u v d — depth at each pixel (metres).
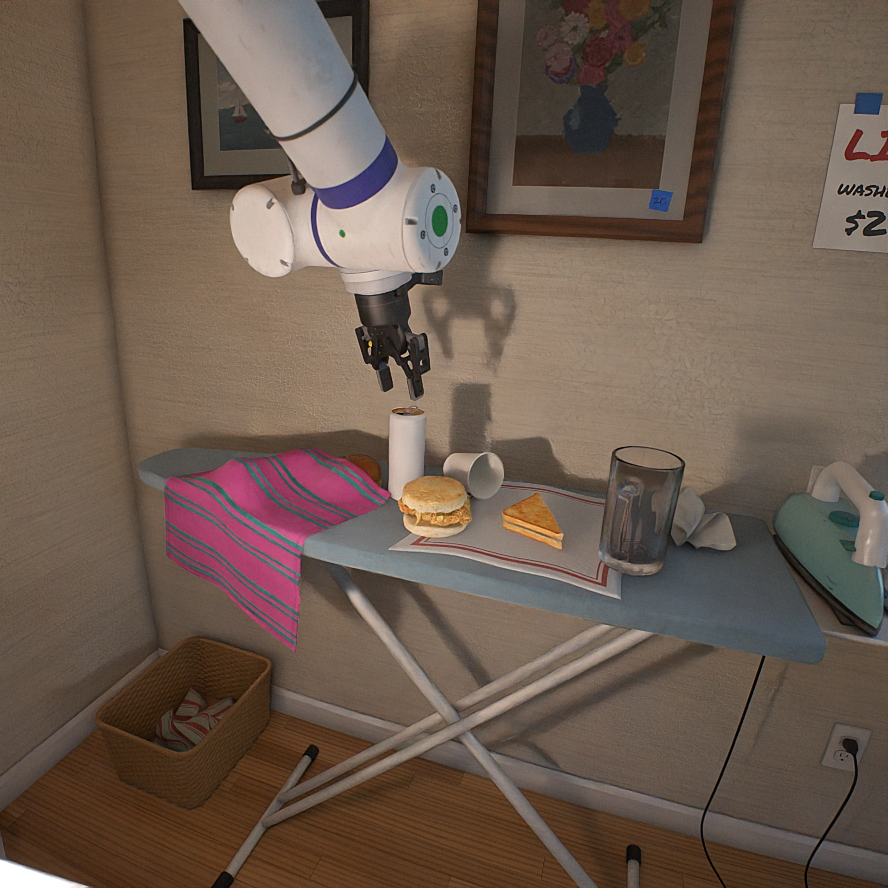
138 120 1.196
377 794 1.348
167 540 0.981
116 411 1.428
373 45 1.001
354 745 1.487
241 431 1.348
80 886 0.305
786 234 0.886
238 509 0.848
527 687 0.893
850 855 1.151
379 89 1.020
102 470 1.411
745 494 1.024
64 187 1.197
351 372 1.208
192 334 1.313
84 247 1.269
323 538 0.775
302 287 1.187
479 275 1.063
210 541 0.909
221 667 1.572
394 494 0.903
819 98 0.818
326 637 1.454
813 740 1.116
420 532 0.792
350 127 0.456
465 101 0.981
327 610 1.426
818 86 0.814
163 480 0.949
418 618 1.342
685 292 0.959
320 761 1.432
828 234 0.865
